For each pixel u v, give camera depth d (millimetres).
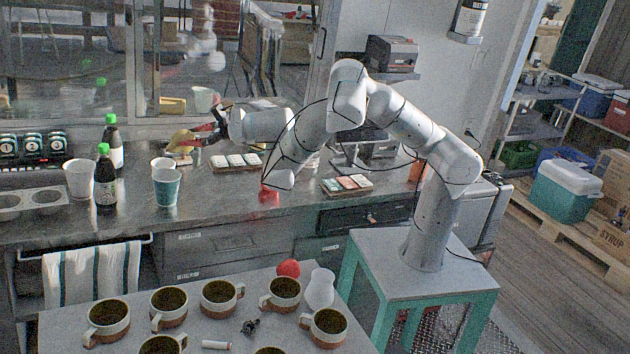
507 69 2456
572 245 3486
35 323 1697
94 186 1432
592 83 4844
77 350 1228
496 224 2475
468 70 2400
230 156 1859
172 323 1322
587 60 5283
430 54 2245
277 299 1414
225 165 1790
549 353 2501
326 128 1274
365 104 1249
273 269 1619
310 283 1455
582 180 3339
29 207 1354
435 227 1466
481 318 1568
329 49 1992
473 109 2553
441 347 2420
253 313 1431
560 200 3430
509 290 2911
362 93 1235
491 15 2292
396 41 1939
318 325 1418
